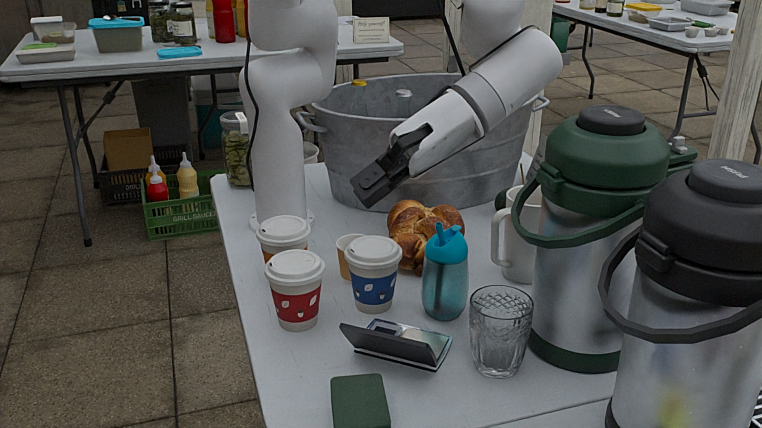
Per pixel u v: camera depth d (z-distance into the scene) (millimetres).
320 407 847
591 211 810
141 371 2079
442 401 857
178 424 1876
